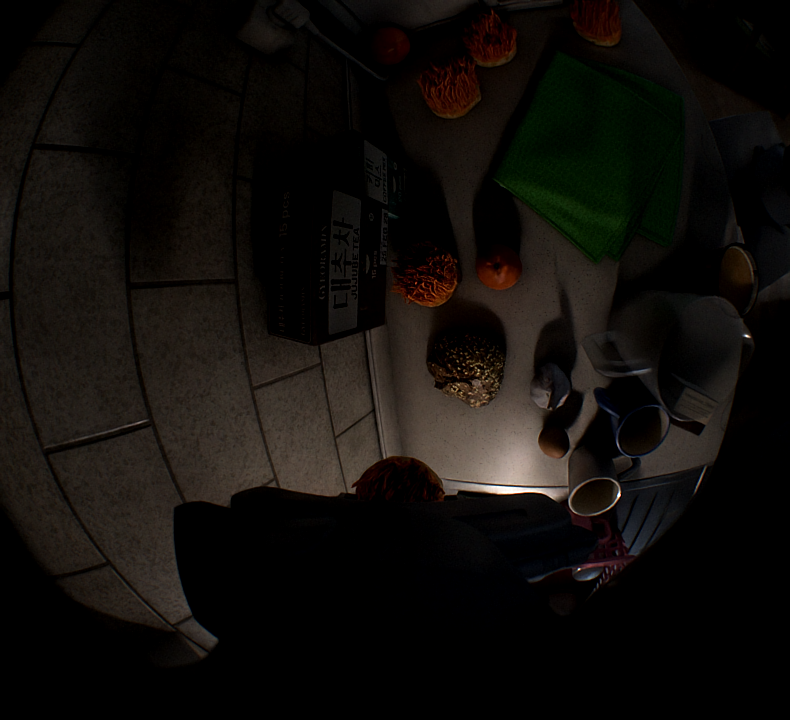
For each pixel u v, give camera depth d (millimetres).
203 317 193
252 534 58
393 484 215
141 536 92
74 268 98
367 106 439
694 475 207
